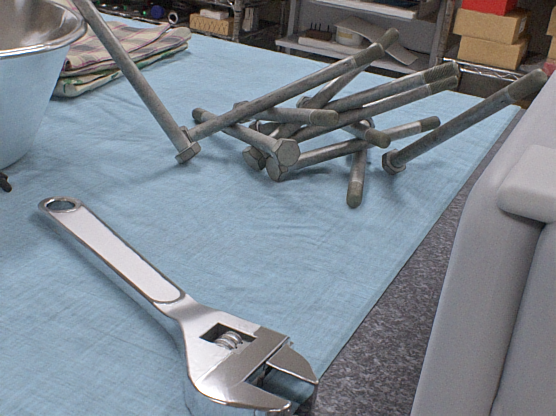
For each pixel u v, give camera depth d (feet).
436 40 10.065
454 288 0.954
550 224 0.873
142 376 1.187
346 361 1.289
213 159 2.047
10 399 1.106
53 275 1.425
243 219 1.734
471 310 0.939
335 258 1.613
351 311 1.429
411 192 1.994
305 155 1.983
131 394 1.145
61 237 1.546
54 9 2.020
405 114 2.629
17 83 1.649
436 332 0.986
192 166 1.986
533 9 10.367
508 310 0.930
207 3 11.224
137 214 1.696
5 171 1.825
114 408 1.113
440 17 9.946
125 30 3.047
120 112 2.310
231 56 3.093
